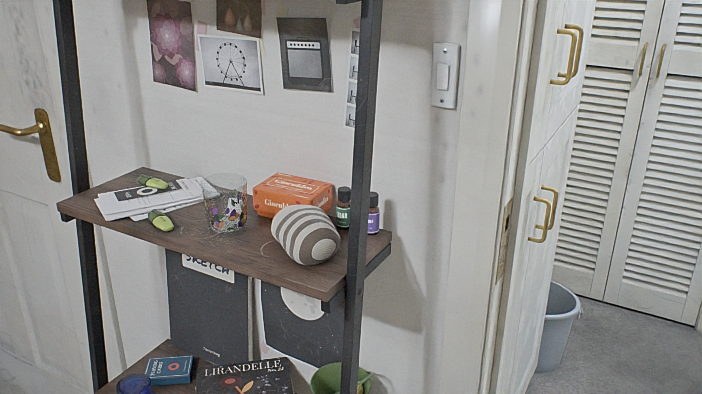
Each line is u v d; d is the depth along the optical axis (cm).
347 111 90.0
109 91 115.6
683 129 207.4
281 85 94.8
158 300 132.1
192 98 105.4
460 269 88.5
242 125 101.9
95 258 110.0
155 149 115.0
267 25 92.1
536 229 144.5
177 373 118.7
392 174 90.5
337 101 90.7
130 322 140.9
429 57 81.0
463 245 86.8
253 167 104.0
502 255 89.7
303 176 99.2
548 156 138.6
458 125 82.4
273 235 84.1
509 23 73.0
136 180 108.9
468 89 78.1
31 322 168.6
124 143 118.9
